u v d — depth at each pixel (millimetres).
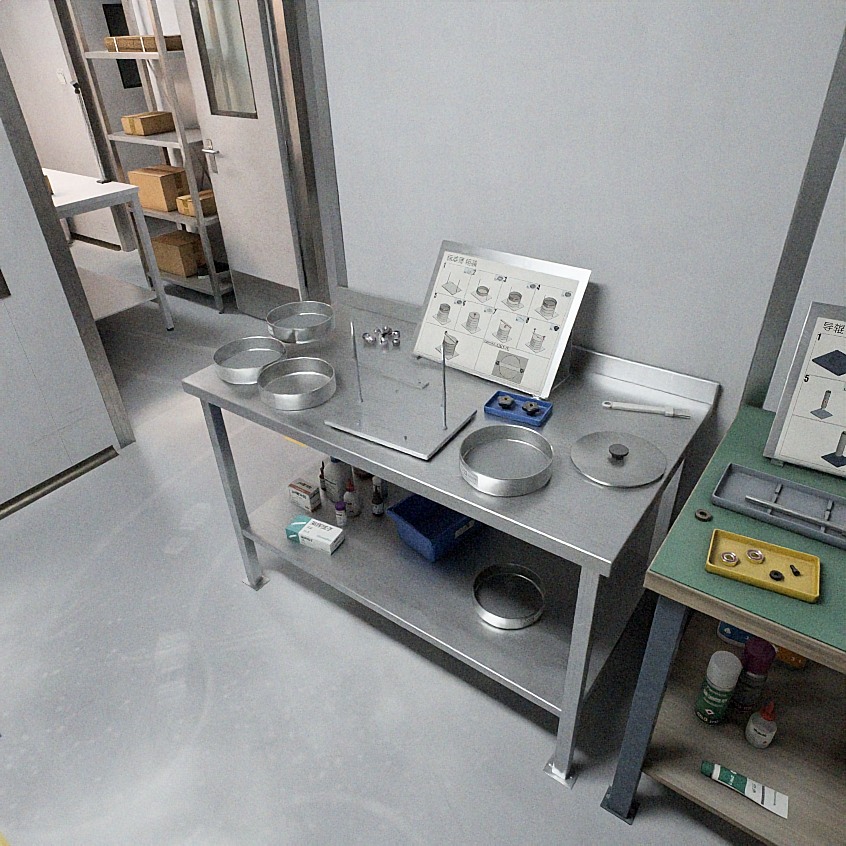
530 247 1702
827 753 1453
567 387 1677
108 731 1795
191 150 4331
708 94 1302
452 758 1696
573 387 1676
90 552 2397
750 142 1298
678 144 1377
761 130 1277
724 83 1277
